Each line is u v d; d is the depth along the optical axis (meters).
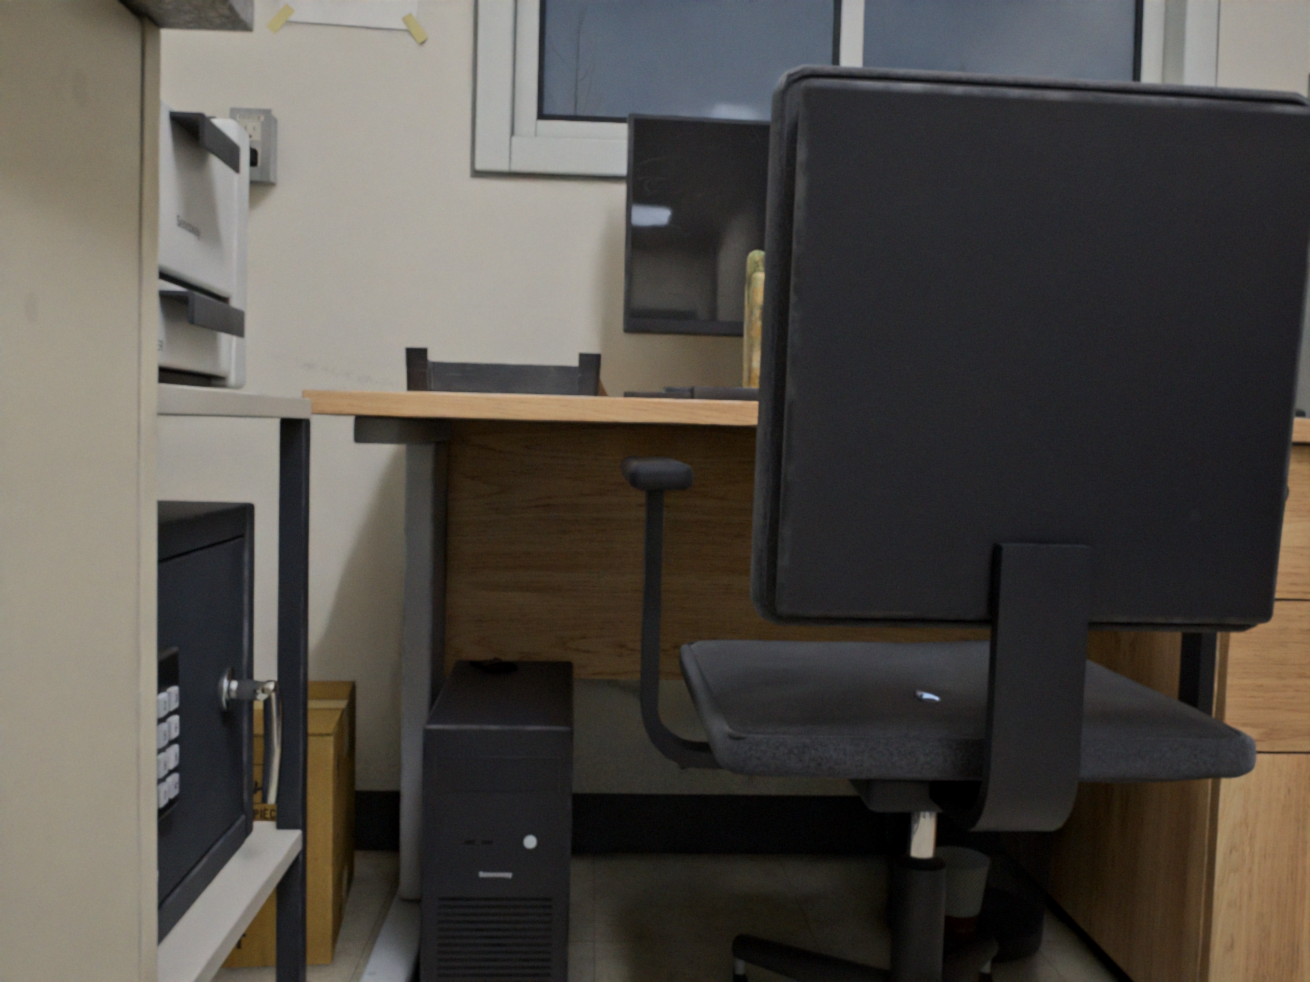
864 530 0.882
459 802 1.315
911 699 1.032
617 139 1.874
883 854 1.939
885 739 0.954
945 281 0.859
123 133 0.470
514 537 1.717
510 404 1.170
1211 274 0.870
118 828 0.483
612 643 1.733
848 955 1.558
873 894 1.768
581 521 1.721
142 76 0.491
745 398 1.227
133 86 0.479
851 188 0.845
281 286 1.838
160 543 0.853
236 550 1.046
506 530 1.715
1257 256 0.870
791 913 1.691
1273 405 0.887
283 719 1.122
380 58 1.827
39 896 0.412
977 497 0.883
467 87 1.837
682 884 1.789
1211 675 1.161
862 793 1.054
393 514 1.867
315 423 1.853
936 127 0.842
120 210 0.470
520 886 1.325
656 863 1.873
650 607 1.122
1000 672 0.878
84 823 0.449
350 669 1.877
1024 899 1.686
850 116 0.838
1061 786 0.890
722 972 1.499
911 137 0.842
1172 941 1.342
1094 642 1.577
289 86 1.822
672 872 1.837
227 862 1.032
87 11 0.433
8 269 0.380
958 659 1.253
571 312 1.865
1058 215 0.857
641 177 1.677
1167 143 0.854
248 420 1.847
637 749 1.909
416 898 1.597
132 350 0.486
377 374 1.854
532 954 1.330
